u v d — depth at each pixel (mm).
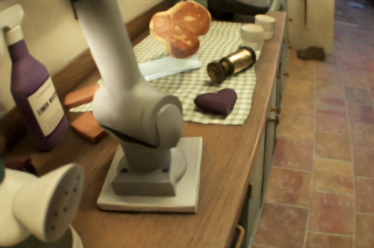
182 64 716
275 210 1377
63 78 699
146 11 1026
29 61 463
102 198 405
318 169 1536
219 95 554
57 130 547
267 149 1086
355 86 2151
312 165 1568
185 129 535
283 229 1281
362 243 1107
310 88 2203
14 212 238
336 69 2411
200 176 439
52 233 215
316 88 2193
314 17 2520
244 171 434
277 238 1249
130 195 403
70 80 725
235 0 914
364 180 1399
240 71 683
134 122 339
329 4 2366
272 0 1256
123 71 315
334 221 1248
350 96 2047
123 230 377
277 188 1485
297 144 1724
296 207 1366
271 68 681
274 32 878
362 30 3221
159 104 332
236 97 562
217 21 1024
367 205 1267
